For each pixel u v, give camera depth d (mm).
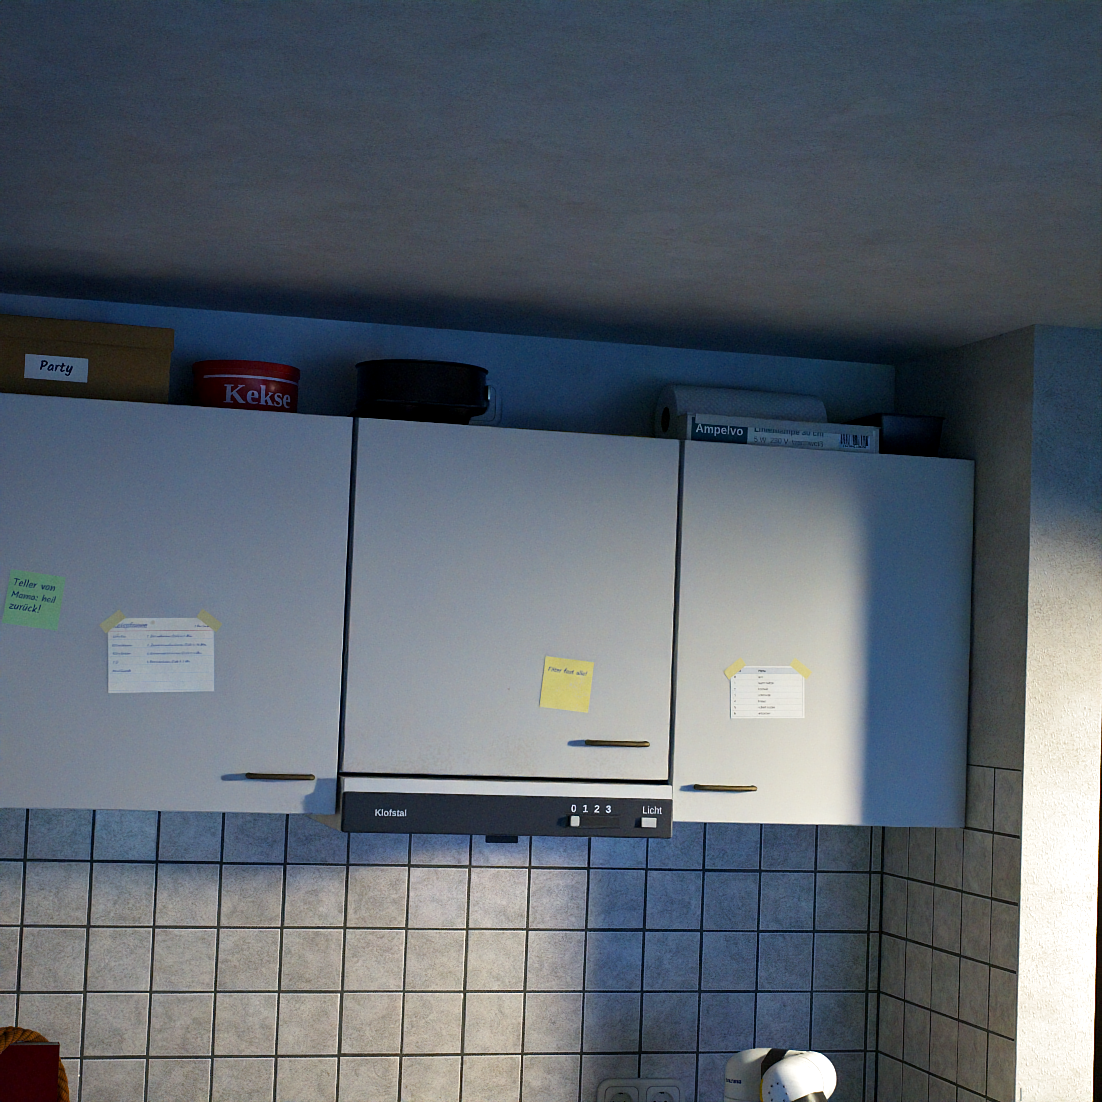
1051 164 2318
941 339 3505
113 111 2248
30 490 3088
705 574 3350
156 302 3442
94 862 3401
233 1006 3446
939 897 3532
